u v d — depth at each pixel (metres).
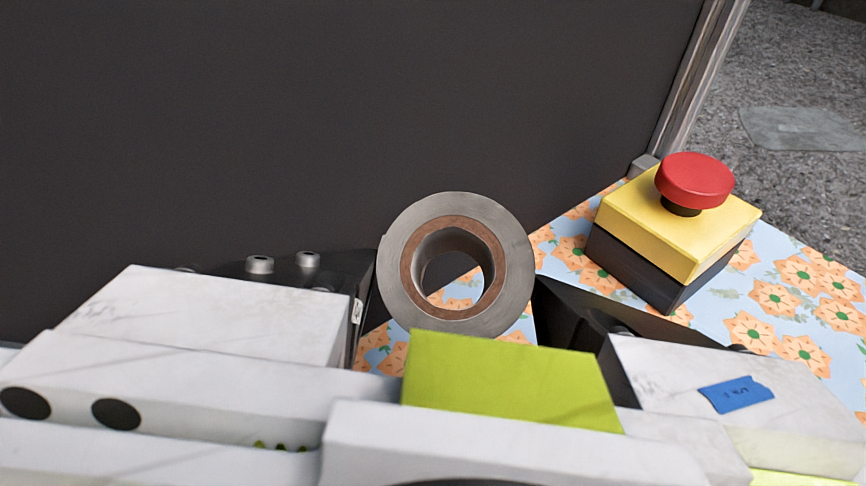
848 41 2.432
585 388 0.062
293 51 0.151
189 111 0.142
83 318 0.074
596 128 0.305
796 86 2.114
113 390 0.062
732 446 0.071
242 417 0.063
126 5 0.118
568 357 0.068
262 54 0.145
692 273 0.255
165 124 0.140
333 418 0.052
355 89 0.174
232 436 0.065
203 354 0.070
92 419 0.064
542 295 0.141
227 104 0.148
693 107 0.333
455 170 0.239
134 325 0.074
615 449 0.054
